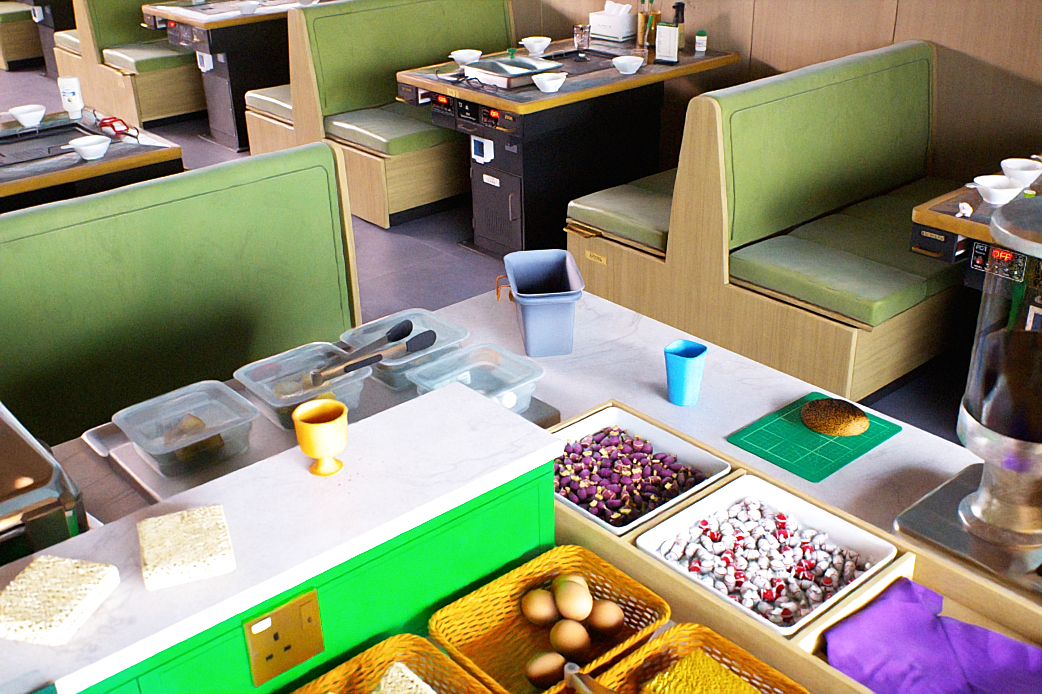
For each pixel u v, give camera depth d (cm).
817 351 338.2
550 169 456.3
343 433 132.7
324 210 322.5
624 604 139.2
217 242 302.9
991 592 133.9
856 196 399.2
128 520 127.6
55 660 106.9
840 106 379.1
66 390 288.1
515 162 448.4
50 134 389.0
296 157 311.8
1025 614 131.3
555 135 452.0
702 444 165.0
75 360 287.2
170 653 113.0
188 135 662.0
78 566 116.0
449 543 135.3
